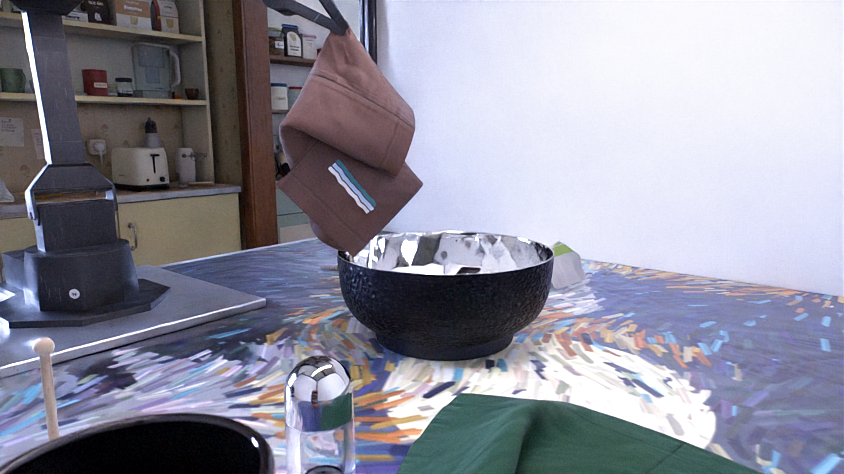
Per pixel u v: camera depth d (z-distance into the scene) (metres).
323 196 0.575
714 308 0.841
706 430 0.500
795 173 0.915
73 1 0.794
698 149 0.998
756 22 0.919
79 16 2.531
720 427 0.505
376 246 0.798
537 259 0.753
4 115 2.513
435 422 0.510
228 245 2.898
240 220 2.998
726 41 0.948
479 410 0.531
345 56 0.554
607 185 1.106
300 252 1.226
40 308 0.756
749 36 0.927
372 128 0.549
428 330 0.606
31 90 2.522
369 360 0.652
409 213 1.426
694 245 1.024
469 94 1.269
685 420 0.518
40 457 0.182
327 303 0.866
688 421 0.516
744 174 0.959
